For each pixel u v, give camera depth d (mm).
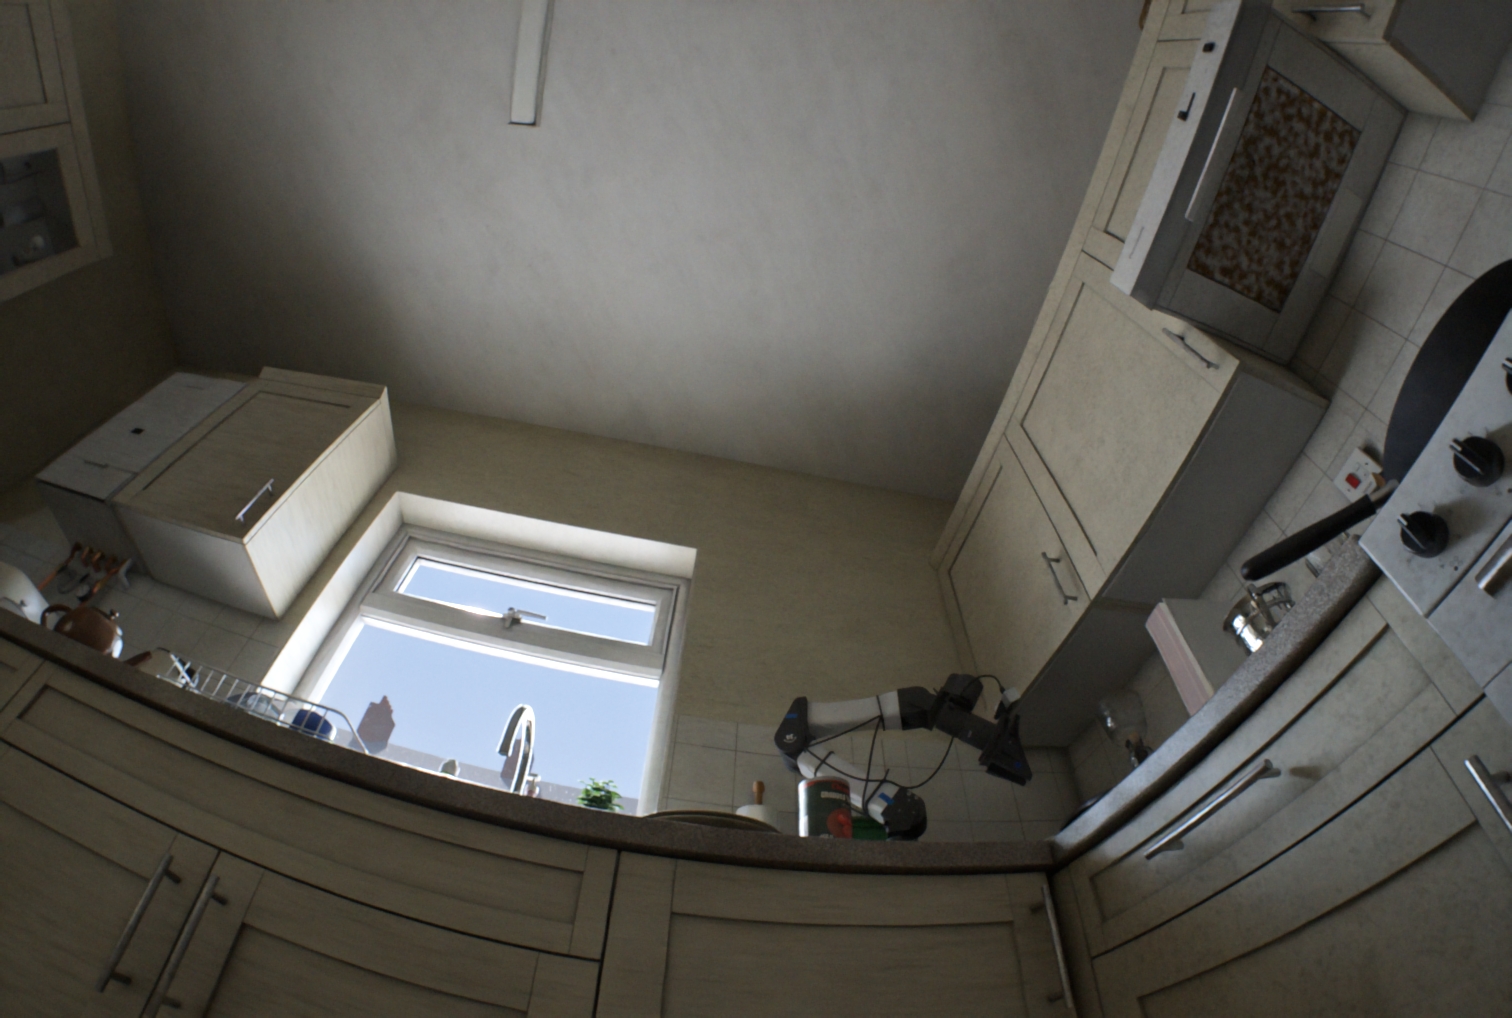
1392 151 738
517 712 1074
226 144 1576
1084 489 1344
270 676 1226
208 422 1436
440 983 478
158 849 454
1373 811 336
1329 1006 304
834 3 1475
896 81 1613
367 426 1692
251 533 1190
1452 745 285
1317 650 441
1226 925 441
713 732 1453
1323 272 902
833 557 2104
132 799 480
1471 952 219
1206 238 900
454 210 1832
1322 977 323
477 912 555
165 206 1674
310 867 523
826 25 1516
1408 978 254
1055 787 1491
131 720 551
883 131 1709
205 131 1530
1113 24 1440
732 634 1734
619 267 1982
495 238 1902
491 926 547
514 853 624
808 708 1152
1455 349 319
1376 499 427
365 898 521
